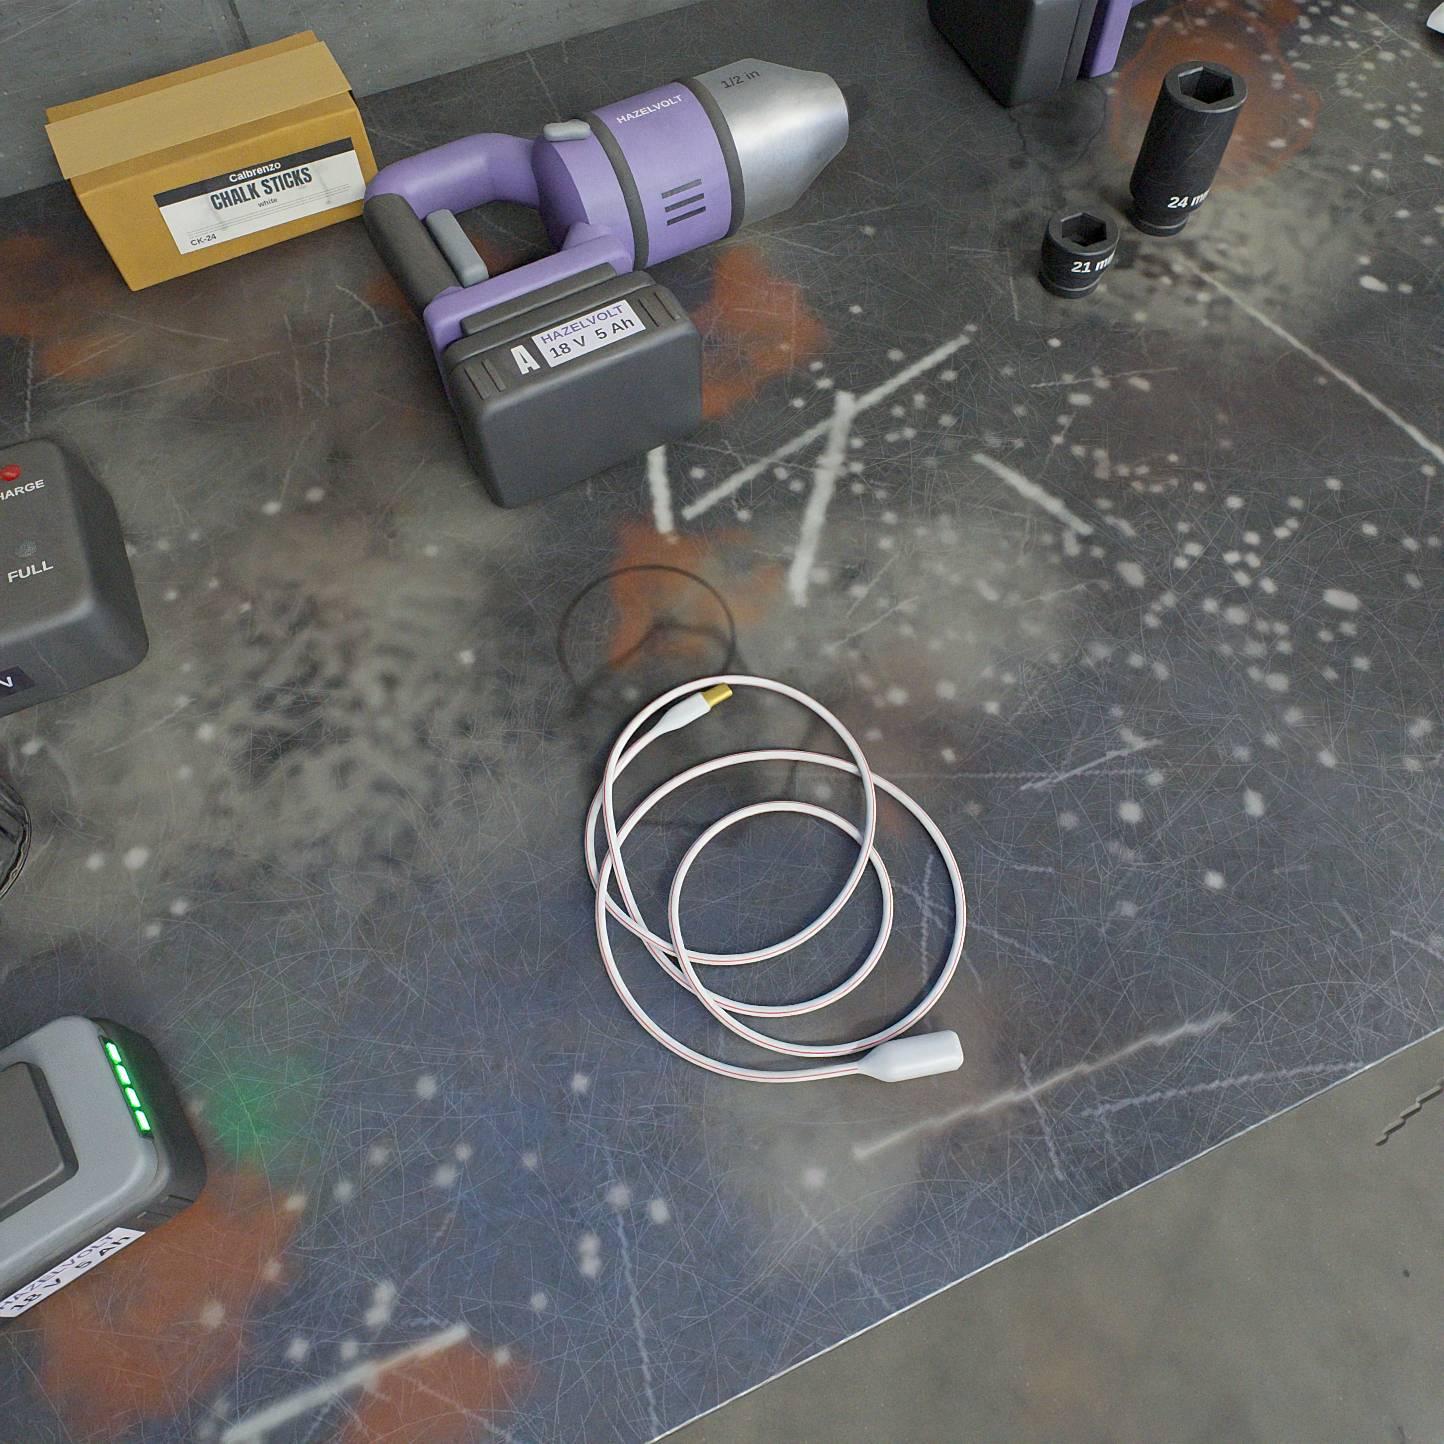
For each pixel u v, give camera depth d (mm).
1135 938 449
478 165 593
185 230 611
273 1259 400
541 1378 382
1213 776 481
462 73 713
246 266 635
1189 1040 431
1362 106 684
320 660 515
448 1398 380
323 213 641
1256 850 466
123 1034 408
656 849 470
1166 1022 434
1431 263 622
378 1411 379
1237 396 579
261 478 564
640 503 553
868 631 517
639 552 540
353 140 616
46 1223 364
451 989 444
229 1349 388
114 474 567
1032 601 523
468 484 560
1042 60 659
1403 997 437
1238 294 613
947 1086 424
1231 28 722
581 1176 412
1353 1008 435
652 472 562
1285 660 507
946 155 669
